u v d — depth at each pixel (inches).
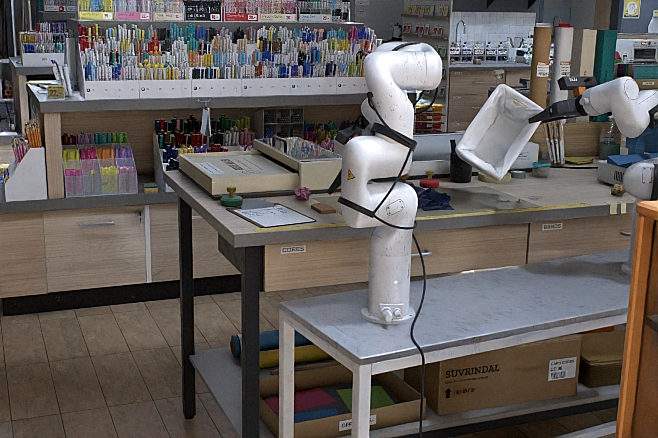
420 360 75.35
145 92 165.77
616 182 114.57
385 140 77.02
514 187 114.39
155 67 164.95
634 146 117.63
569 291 90.05
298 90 176.59
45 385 138.02
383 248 78.97
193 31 172.59
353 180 76.23
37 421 126.36
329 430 101.82
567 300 87.31
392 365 74.06
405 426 105.48
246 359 94.64
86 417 127.79
